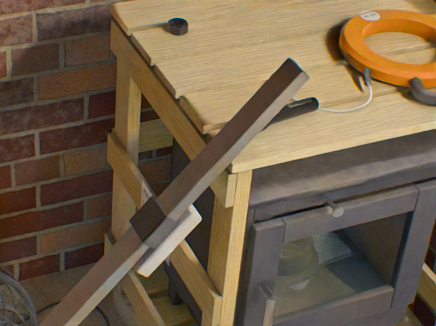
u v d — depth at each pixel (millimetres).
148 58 2023
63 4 2283
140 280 2585
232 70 1999
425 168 2162
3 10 2230
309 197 2063
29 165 2491
